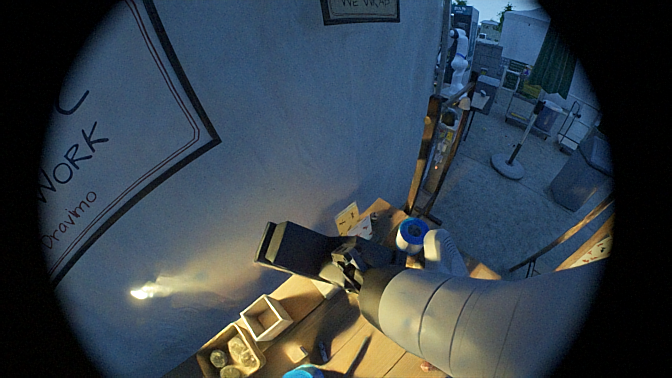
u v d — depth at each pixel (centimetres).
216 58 25.8
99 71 10.8
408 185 145.0
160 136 21.3
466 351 5.9
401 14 46.8
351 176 79.1
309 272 33.9
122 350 35.2
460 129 83.8
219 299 58.5
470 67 247.6
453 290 9.2
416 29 57.1
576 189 96.1
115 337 33.3
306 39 34.9
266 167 45.9
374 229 70.1
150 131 19.9
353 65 48.9
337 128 58.5
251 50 29.5
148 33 12.8
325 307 53.8
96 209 17.3
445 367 6.9
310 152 54.1
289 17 29.4
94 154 14.8
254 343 46.9
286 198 57.2
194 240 41.5
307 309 54.1
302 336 48.4
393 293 13.2
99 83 11.5
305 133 49.4
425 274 12.7
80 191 14.5
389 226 69.8
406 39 57.0
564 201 112.2
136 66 14.1
